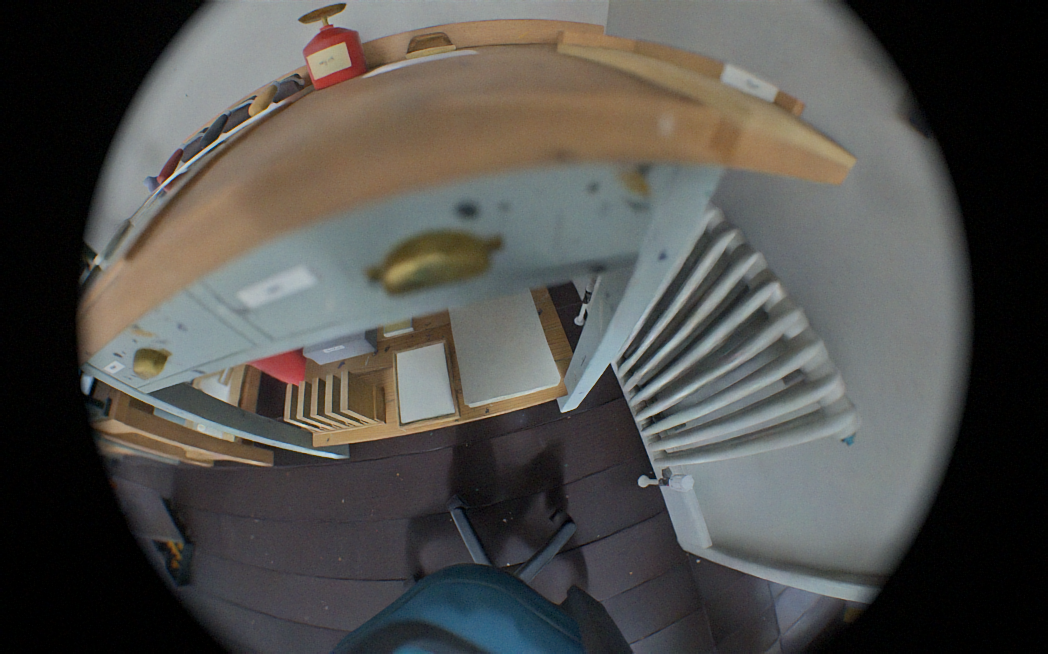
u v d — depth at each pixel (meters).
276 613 0.358
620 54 0.157
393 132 0.082
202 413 0.269
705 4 0.187
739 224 0.335
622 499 0.699
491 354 0.712
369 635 0.069
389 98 0.097
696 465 0.547
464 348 0.722
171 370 0.154
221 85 0.227
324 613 0.419
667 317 0.458
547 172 0.149
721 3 0.165
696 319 0.380
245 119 0.265
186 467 0.587
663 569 0.555
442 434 0.820
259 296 0.147
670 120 0.103
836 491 0.181
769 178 0.254
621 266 0.254
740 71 0.134
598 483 0.732
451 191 0.143
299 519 0.601
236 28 0.154
